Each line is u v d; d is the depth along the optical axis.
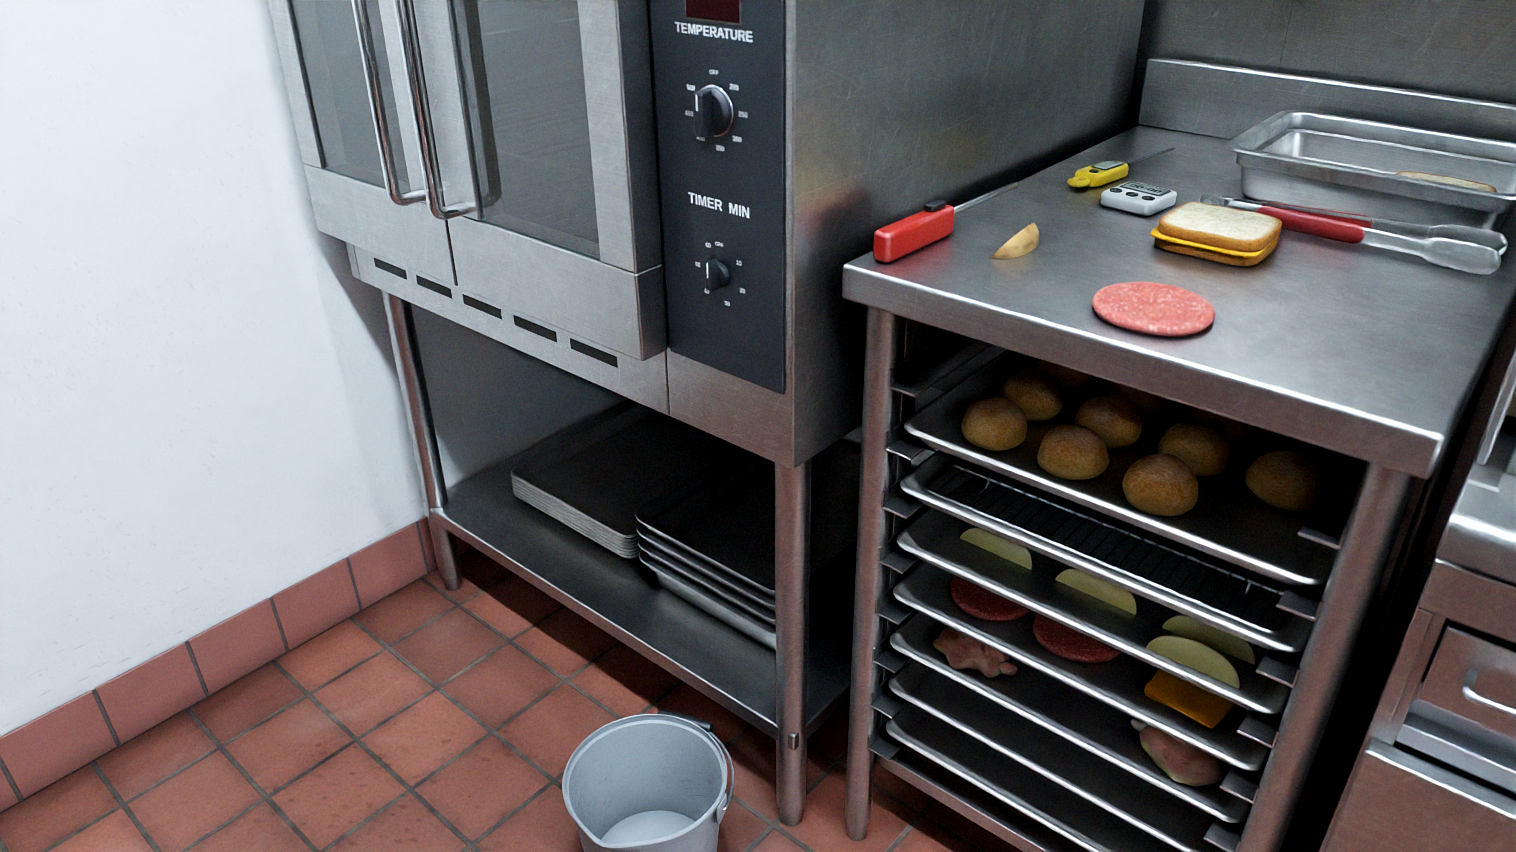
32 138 1.326
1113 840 1.268
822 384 1.162
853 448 1.938
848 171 1.072
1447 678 0.813
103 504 1.545
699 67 1.026
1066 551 1.128
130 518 1.584
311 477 1.809
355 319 1.778
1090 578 1.190
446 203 1.350
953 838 1.514
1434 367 0.852
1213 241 1.058
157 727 1.718
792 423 1.143
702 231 1.114
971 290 1.007
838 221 1.086
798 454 1.170
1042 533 1.158
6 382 1.392
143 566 1.623
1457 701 0.815
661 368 1.258
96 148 1.388
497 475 2.027
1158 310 0.933
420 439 1.856
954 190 1.253
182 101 1.454
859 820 1.485
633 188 1.106
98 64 1.357
